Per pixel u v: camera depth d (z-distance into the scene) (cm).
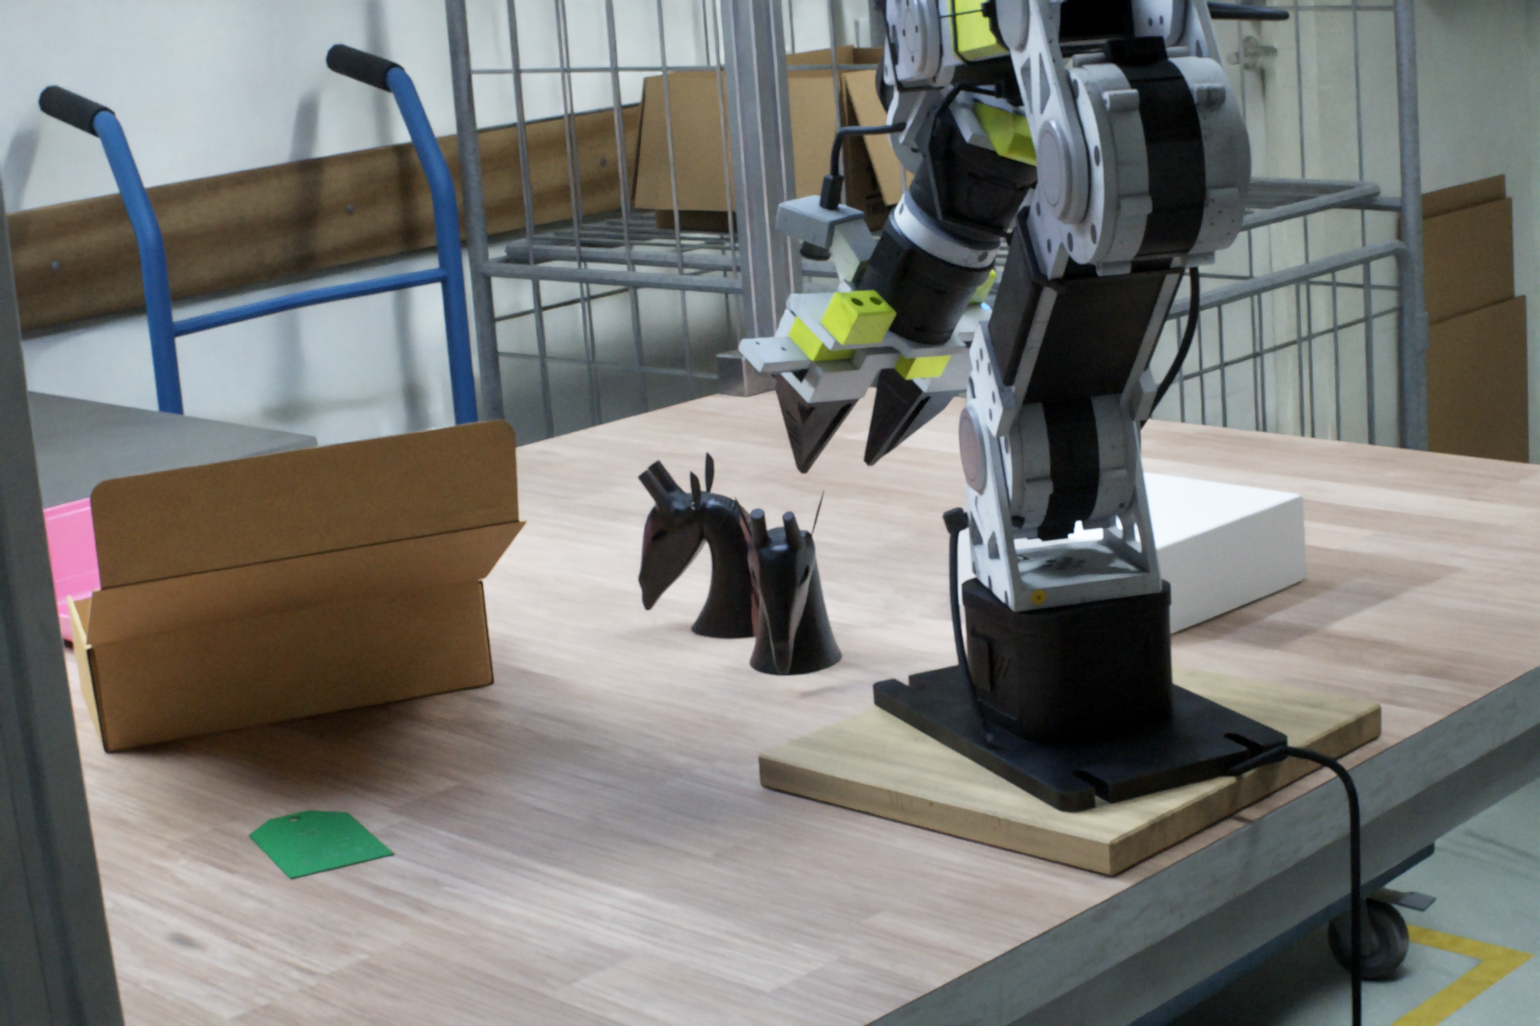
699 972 111.3
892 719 136.8
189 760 143.8
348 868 126.0
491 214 300.1
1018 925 113.8
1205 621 155.9
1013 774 125.6
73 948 77.9
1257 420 307.0
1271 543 159.5
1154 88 107.9
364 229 287.4
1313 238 426.9
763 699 147.5
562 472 208.0
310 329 286.3
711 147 276.2
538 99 305.7
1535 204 476.7
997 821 122.3
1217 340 424.2
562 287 311.9
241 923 119.9
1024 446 126.4
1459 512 176.1
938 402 147.7
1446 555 165.9
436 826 131.0
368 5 286.4
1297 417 437.3
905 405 146.6
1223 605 156.7
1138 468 129.0
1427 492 182.0
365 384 292.7
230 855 128.7
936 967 110.0
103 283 264.2
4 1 253.7
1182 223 108.6
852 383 140.4
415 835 129.9
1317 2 417.1
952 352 142.3
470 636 152.7
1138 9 117.1
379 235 289.0
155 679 146.2
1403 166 284.8
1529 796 359.3
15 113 256.4
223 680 147.7
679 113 279.2
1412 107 282.8
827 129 266.4
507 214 301.8
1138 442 129.4
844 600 166.1
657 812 130.9
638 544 183.8
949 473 198.0
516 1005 109.1
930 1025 108.0
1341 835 129.7
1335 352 277.6
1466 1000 297.8
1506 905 323.4
